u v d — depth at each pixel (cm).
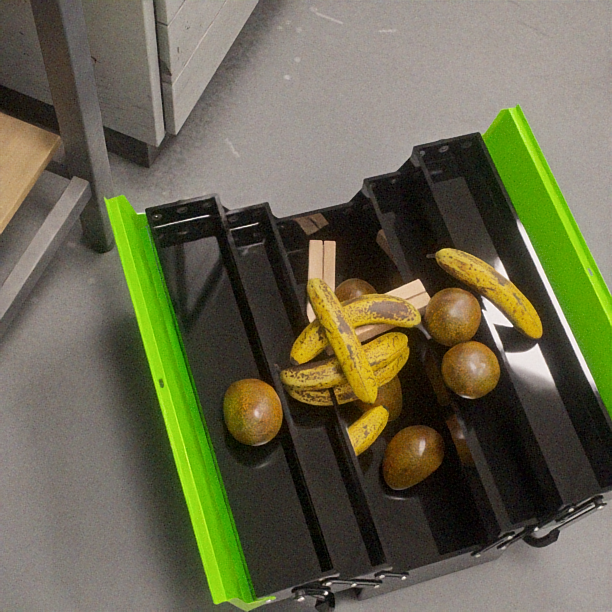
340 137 179.4
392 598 145.9
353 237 170.8
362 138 179.6
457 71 187.3
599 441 140.1
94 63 152.0
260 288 153.4
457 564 143.4
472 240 152.4
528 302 142.1
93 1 140.3
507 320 147.1
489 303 148.1
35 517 147.6
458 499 152.7
